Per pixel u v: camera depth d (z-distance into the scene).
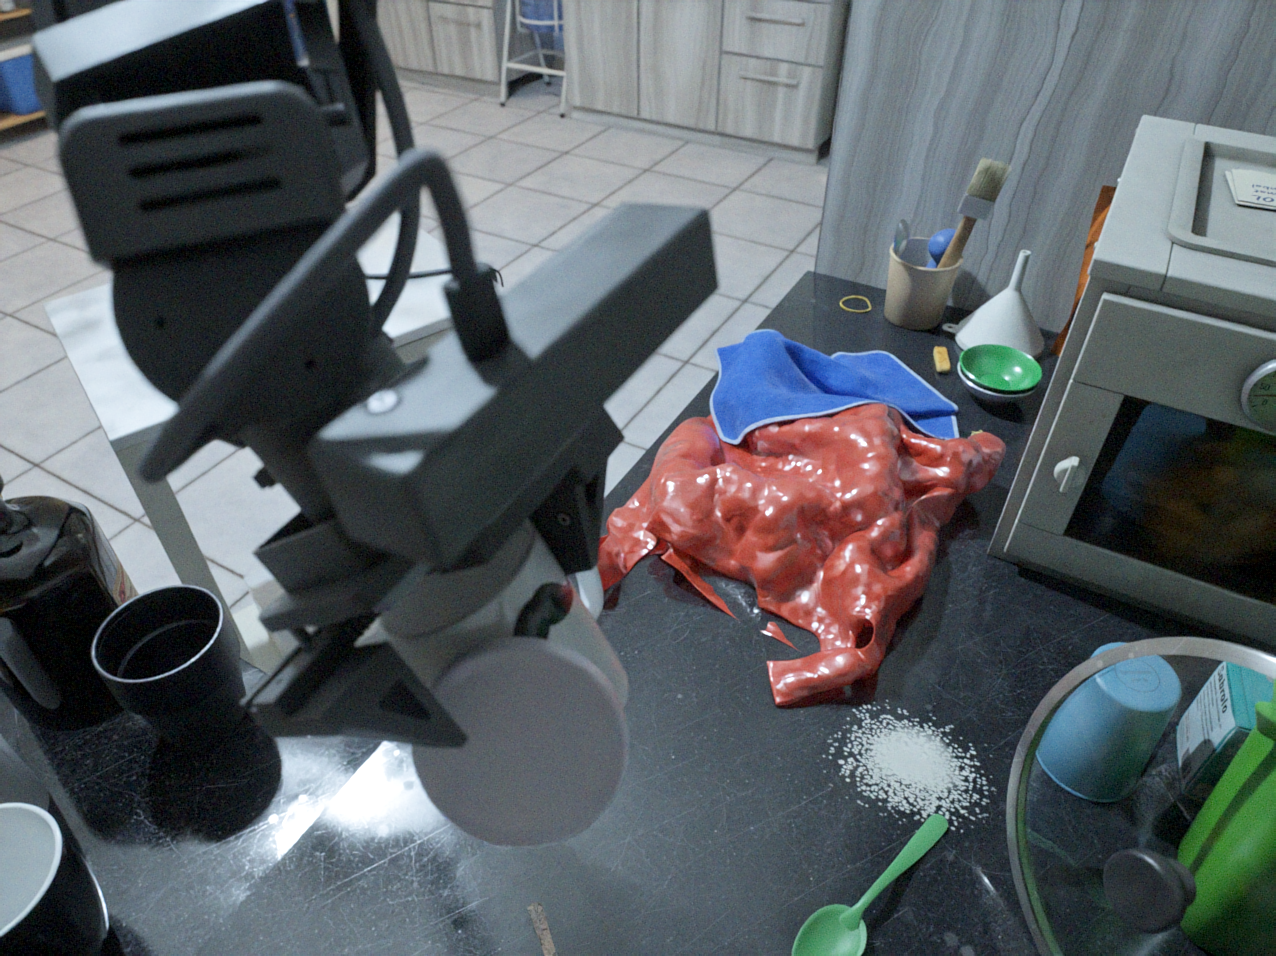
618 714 0.299
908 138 0.991
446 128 3.928
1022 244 0.995
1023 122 0.921
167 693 0.549
